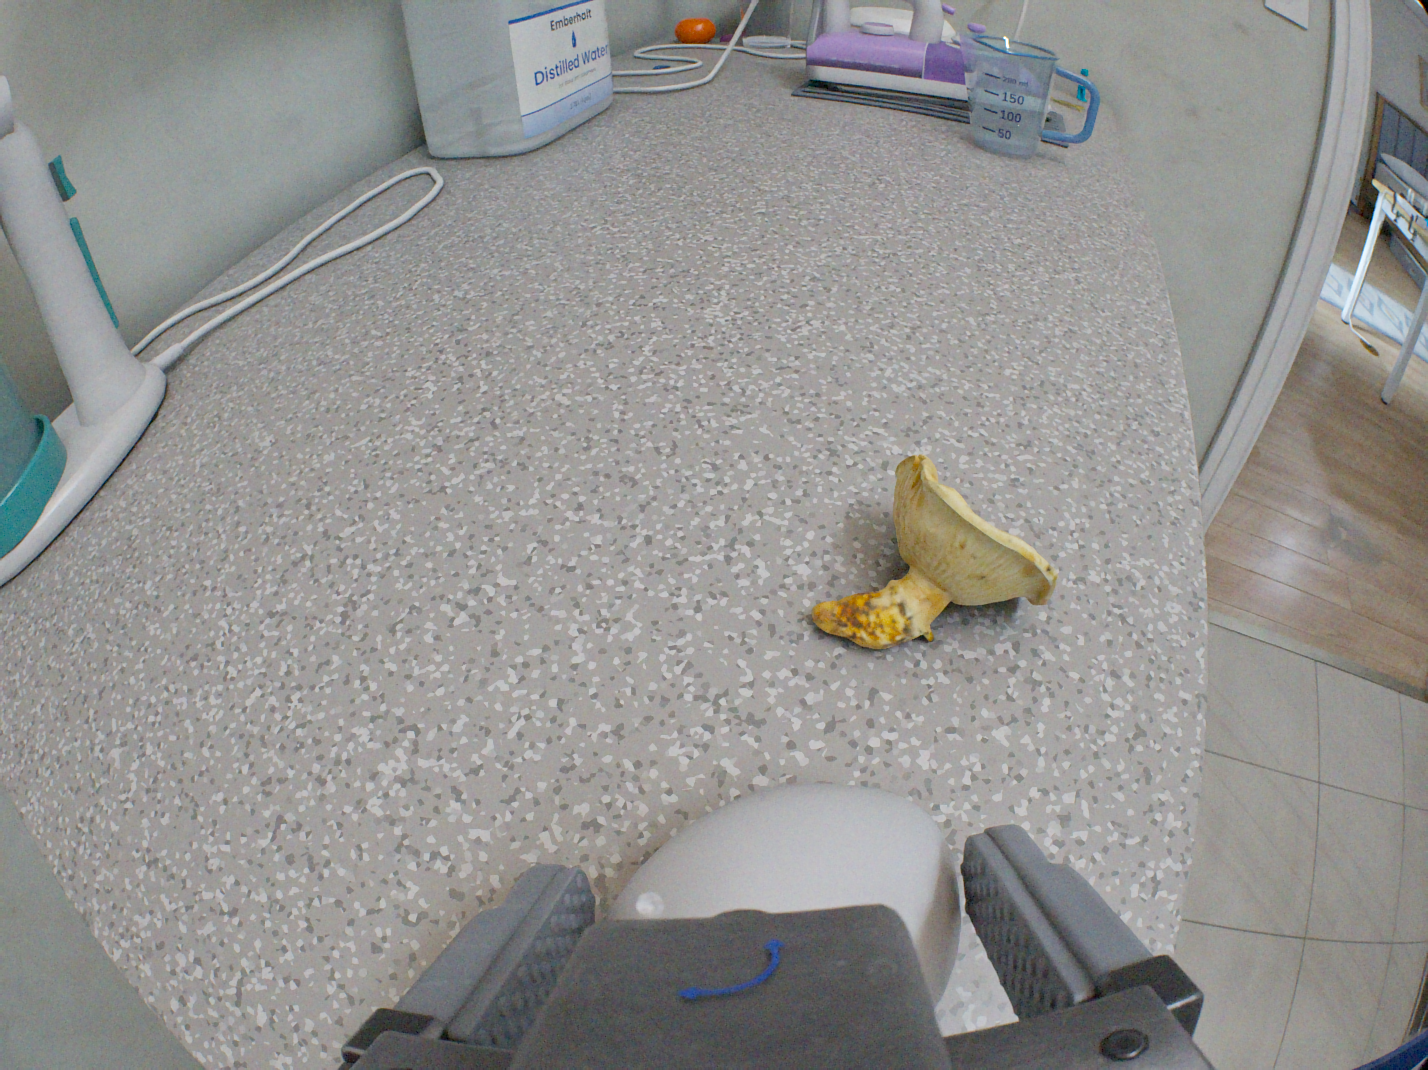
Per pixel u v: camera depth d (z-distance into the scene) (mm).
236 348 342
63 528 252
